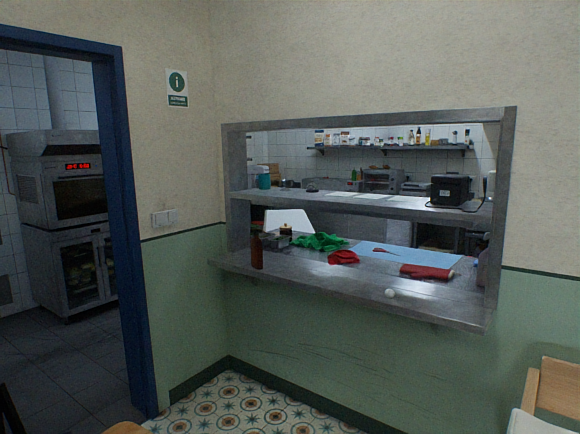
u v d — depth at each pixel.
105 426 2.174
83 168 3.320
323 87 1.893
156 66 2.019
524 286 1.504
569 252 1.392
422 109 1.624
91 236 3.465
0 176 3.471
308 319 2.218
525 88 1.386
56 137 2.962
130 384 2.316
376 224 4.796
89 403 2.372
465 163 4.671
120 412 2.291
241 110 2.247
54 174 3.135
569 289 1.412
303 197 2.110
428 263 2.201
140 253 2.046
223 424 2.186
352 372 2.094
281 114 2.077
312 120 1.951
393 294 1.716
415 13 1.570
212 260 2.343
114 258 2.149
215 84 2.338
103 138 1.993
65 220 3.247
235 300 2.580
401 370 1.907
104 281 3.613
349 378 2.114
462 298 1.704
